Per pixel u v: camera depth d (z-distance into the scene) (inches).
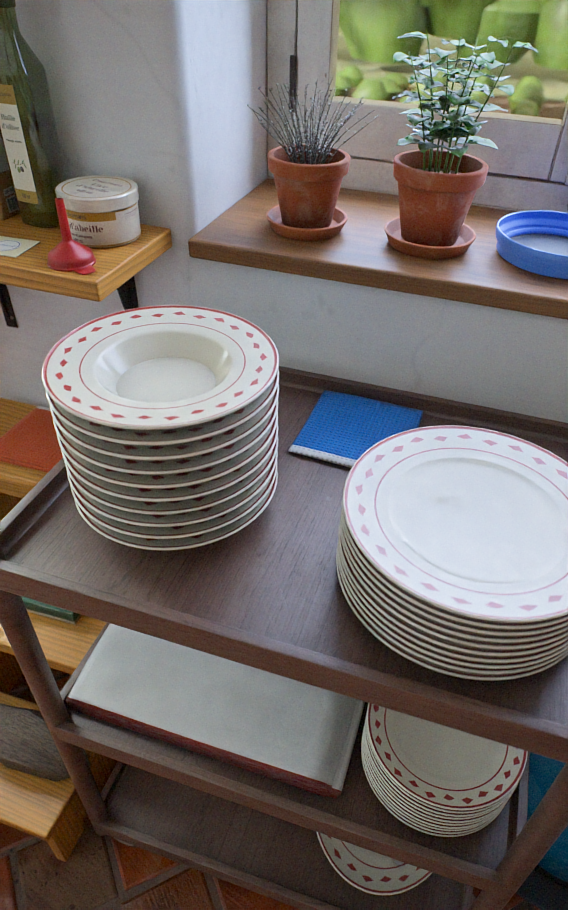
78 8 30.27
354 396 35.86
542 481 25.37
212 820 42.76
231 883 44.19
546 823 23.99
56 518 28.18
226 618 24.39
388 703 22.17
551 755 21.10
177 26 29.71
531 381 34.92
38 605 41.33
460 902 39.51
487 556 22.41
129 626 24.40
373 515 23.40
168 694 34.81
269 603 25.02
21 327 44.02
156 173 34.17
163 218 35.67
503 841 30.52
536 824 24.63
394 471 25.49
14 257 31.82
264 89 40.80
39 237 34.01
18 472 41.56
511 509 24.33
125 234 33.19
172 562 26.46
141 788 44.19
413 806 28.97
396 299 34.40
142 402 22.68
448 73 29.31
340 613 24.77
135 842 41.35
